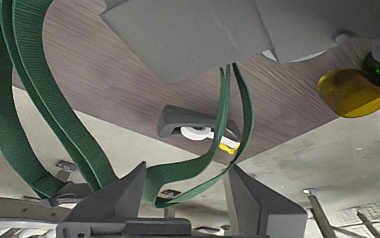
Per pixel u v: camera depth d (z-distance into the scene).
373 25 0.065
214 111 0.443
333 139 1.546
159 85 0.388
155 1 0.061
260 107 0.437
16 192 2.106
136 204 0.156
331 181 2.072
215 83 0.388
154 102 0.420
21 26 0.159
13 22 0.153
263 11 0.062
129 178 0.149
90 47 0.331
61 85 0.384
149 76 0.373
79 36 0.317
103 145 1.534
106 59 0.347
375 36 0.067
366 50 0.345
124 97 0.408
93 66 0.356
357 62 0.362
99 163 0.195
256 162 1.761
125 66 0.358
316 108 0.444
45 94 0.175
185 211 2.581
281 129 0.493
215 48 0.072
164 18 0.065
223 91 0.154
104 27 0.308
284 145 1.587
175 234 0.096
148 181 0.181
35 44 0.173
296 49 0.071
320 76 0.383
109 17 0.066
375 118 1.386
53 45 0.326
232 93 0.407
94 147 0.198
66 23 0.302
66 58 0.344
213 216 2.745
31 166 0.210
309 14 0.063
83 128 0.199
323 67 0.369
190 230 0.099
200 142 0.524
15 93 1.157
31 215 1.331
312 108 0.444
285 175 1.944
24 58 0.163
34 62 0.172
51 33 0.312
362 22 0.064
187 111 0.424
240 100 0.421
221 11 0.063
